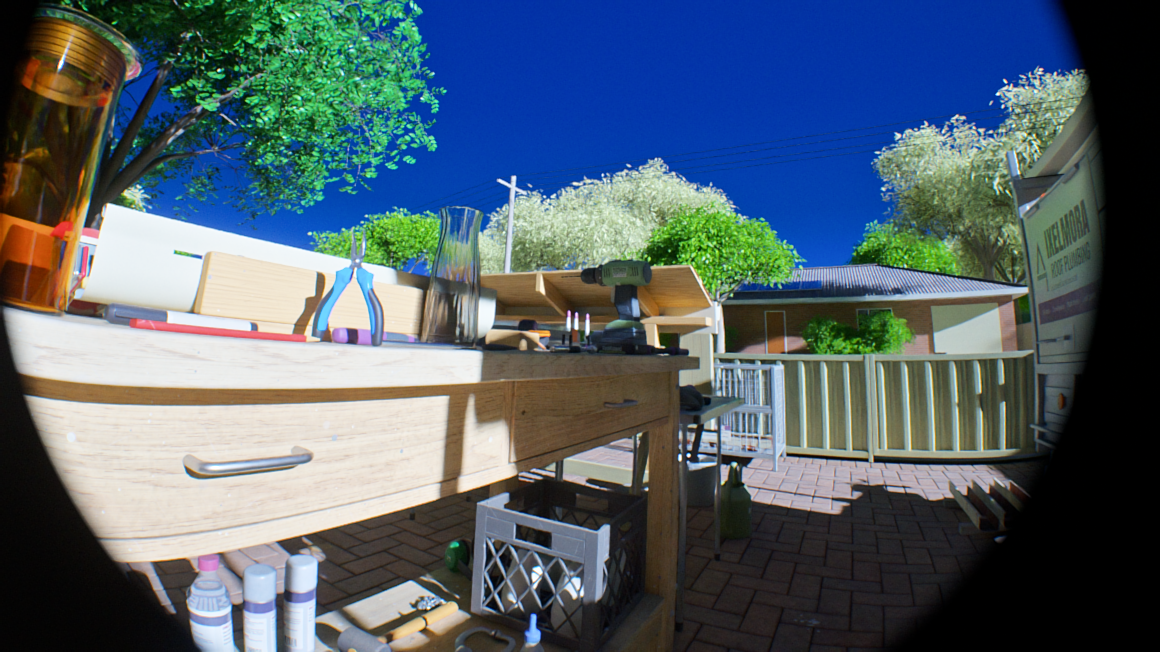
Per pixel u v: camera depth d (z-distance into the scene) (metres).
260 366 0.362
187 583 1.323
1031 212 1.577
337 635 0.926
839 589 1.584
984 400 3.389
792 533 2.210
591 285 3.063
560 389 0.852
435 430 0.590
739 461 3.884
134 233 0.418
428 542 2.007
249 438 0.398
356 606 1.064
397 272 0.693
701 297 2.857
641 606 1.159
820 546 2.024
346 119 6.614
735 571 1.807
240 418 0.394
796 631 1.321
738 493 2.238
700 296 2.849
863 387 3.906
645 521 1.235
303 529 0.430
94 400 0.300
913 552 1.832
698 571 1.819
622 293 1.165
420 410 0.573
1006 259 31.613
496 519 1.110
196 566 1.463
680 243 14.801
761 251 14.779
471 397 0.653
